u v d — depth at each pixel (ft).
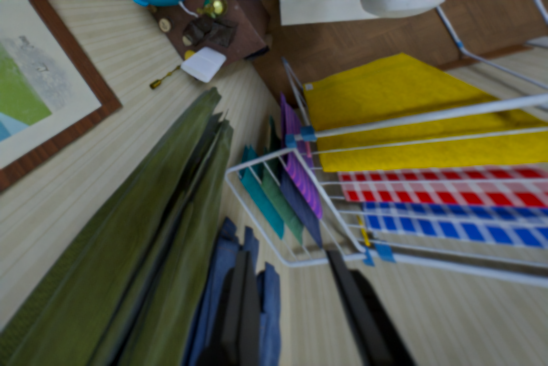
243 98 3.226
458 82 1.537
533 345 1.088
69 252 0.850
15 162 0.850
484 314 1.239
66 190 0.974
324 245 2.003
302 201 1.885
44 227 0.858
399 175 1.500
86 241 0.893
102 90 1.323
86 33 1.504
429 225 1.397
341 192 2.353
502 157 1.037
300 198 1.888
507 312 1.204
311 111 2.293
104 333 0.565
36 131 0.972
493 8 2.685
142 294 0.786
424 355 1.234
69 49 1.283
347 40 3.648
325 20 1.950
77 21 1.494
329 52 3.869
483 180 1.128
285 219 1.783
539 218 1.168
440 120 1.362
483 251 1.440
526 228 1.159
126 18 1.946
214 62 1.800
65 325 0.532
